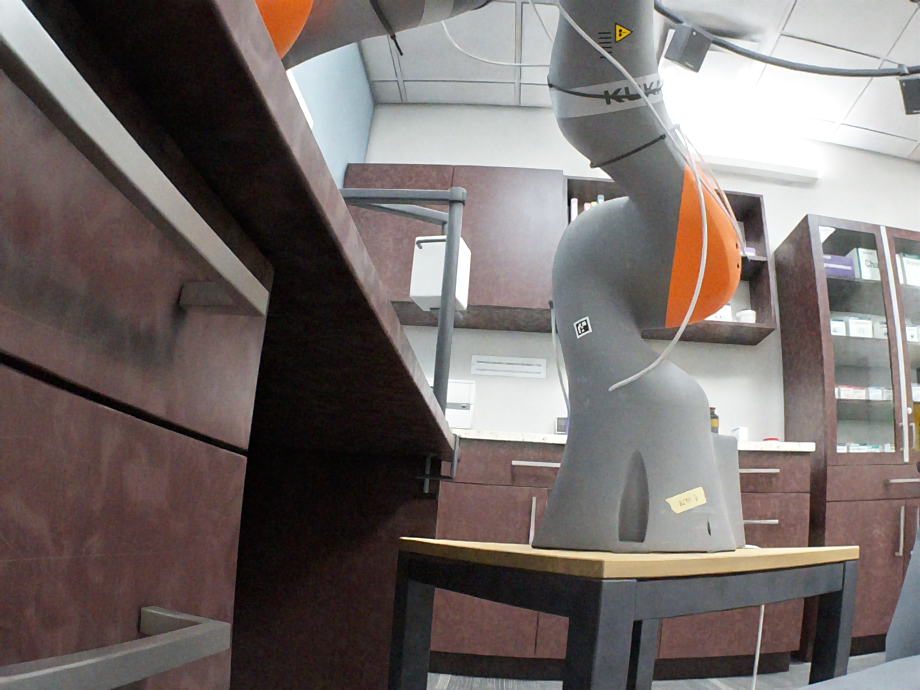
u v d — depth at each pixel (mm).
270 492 1500
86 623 205
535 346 3037
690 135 3299
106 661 157
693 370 2955
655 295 749
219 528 337
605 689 447
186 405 297
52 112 133
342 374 708
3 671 115
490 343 3056
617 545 624
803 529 2166
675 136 715
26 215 171
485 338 3064
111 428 231
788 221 3129
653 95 687
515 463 2281
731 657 2125
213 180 305
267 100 244
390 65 3132
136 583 246
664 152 699
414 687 727
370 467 1503
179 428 300
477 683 2076
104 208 216
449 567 676
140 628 245
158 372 269
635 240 742
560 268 807
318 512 1481
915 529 2226
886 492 2287
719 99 3100
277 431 1263
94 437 219
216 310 287
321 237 366
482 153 3336
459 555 659
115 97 211
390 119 3435
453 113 3419
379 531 1461
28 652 166
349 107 2960
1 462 164
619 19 624
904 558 2198
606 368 724
